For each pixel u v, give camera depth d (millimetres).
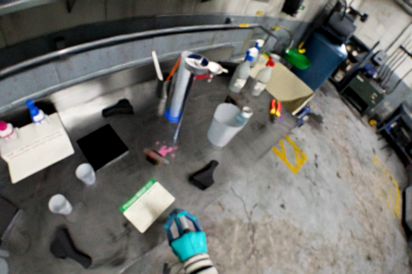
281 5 1097
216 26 832
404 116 2652
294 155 2095
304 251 1421
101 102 719
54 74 534
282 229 1511
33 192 453
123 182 562
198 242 342
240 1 845
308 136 2390
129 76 766
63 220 442
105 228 468
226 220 1451
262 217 1539
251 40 1248
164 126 732
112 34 581
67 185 502
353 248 1529
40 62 467
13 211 375
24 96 503
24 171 471
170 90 863
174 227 524
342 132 2762
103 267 406
